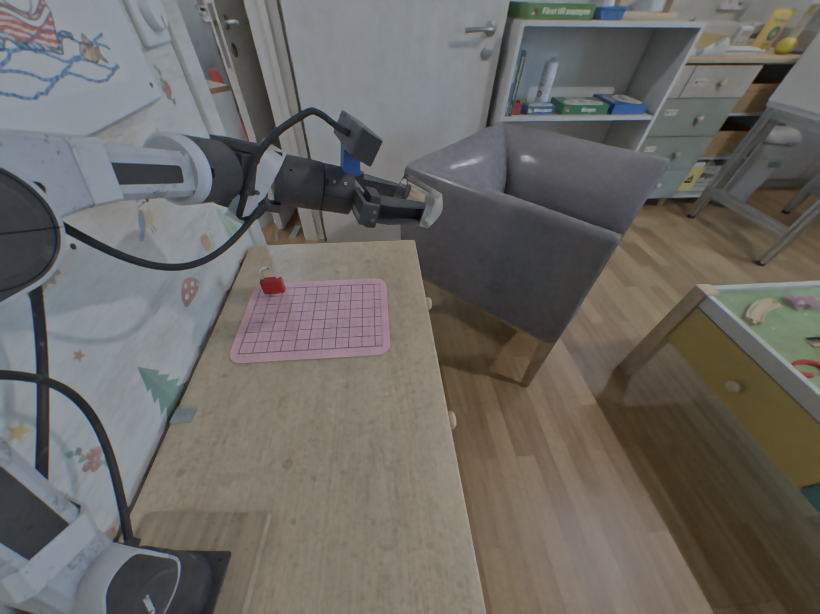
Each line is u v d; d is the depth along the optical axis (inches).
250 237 33.01
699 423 45.79
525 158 49.94
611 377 51.11
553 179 48.30
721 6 78.00
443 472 16.86
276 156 13.19
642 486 39.85
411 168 39.87
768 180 100.44
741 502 38.72
